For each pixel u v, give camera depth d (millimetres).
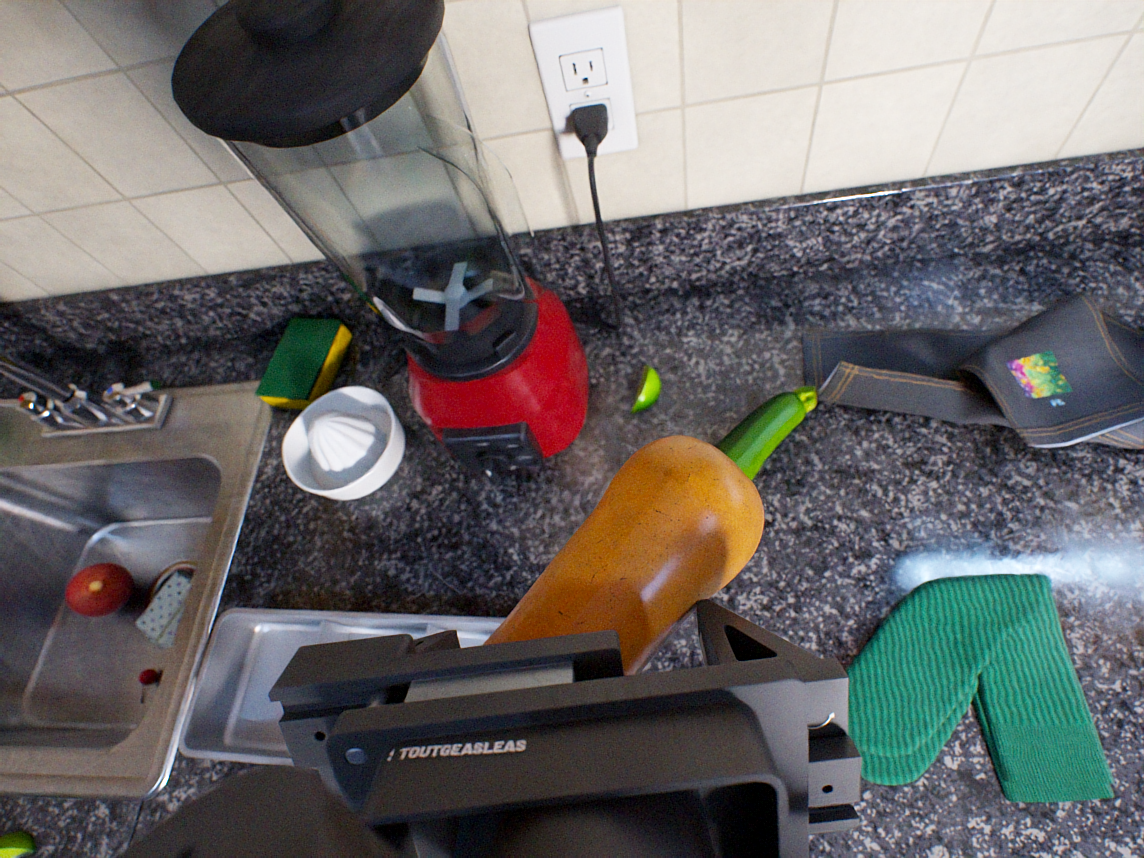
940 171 525
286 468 593
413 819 109
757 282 635
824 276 622
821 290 615
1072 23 413
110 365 769
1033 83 452
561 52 430
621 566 189
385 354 688
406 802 111
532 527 555
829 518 507
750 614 484
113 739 611
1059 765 397
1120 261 566
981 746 416
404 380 665
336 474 607
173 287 662
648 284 647
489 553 551
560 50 429
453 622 477
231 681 526
